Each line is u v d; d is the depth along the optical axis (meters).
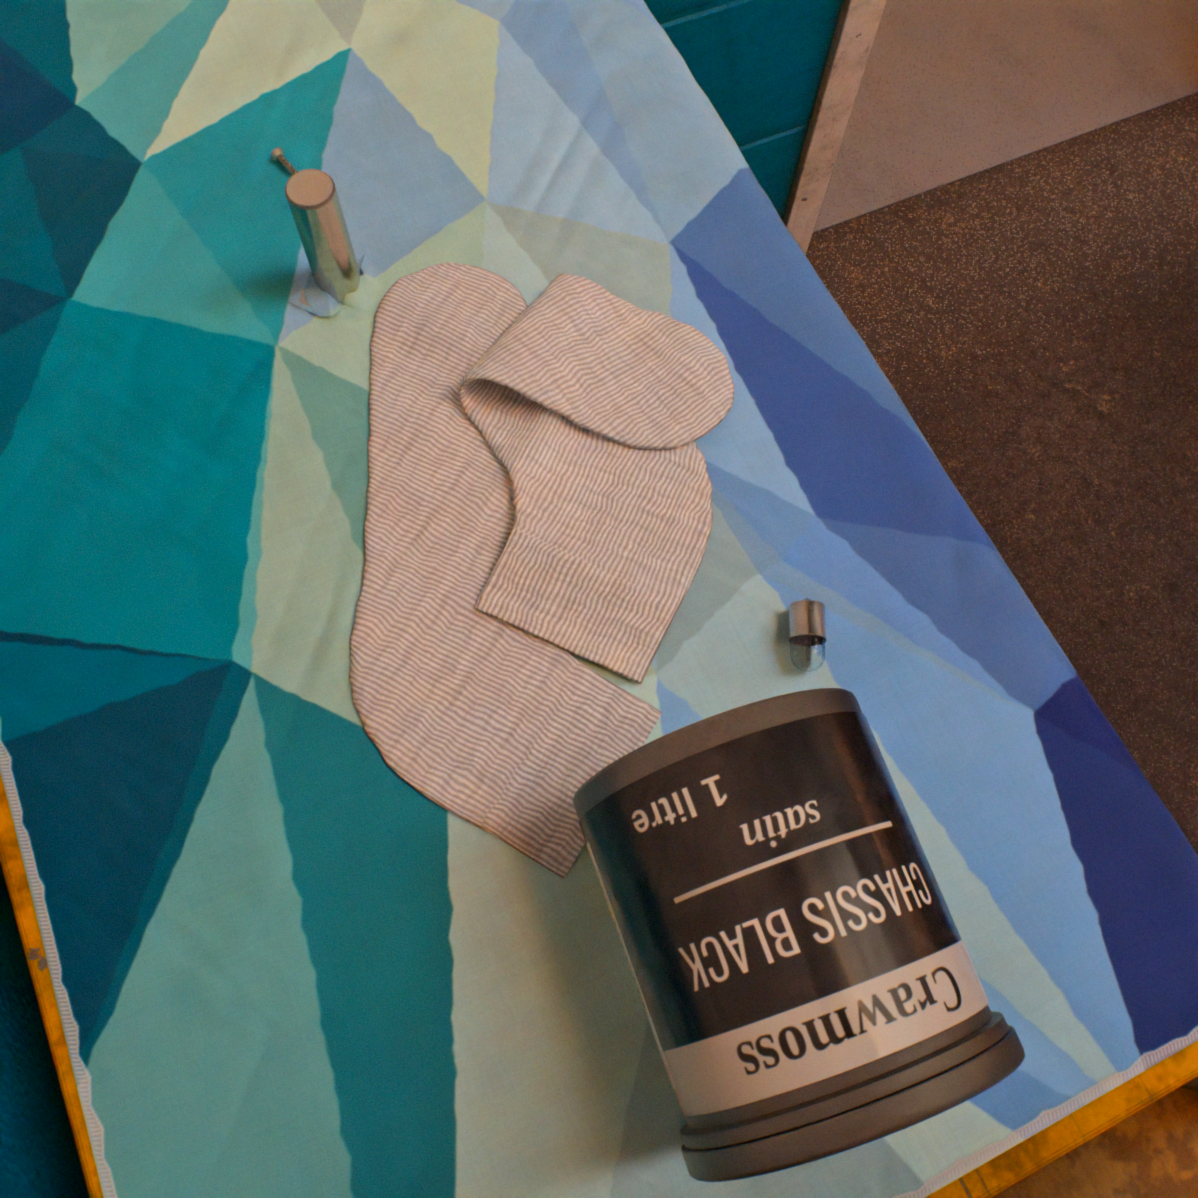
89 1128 0.383
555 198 0.547
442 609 0.458
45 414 0.489
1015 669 0.461
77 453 0.482
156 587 0.460
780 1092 0.302
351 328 0.512
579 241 0.537
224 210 0.536
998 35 2.057
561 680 0.448
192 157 0.547
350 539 0.472
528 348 0.486
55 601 0.456
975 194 1.912
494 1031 0.400
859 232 1.869
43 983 0.401
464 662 0.450
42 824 0.421
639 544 0.472
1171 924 0.423
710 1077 0.316
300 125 0.558
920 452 0.498
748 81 1.247
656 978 0.334
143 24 0.579
